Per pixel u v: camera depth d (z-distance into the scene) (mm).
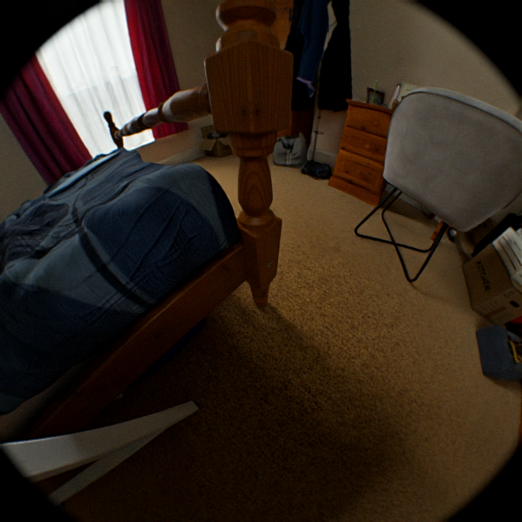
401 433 318
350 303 654
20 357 69
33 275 104
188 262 234
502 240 404
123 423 160
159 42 553
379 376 464
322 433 374
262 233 296
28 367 74
